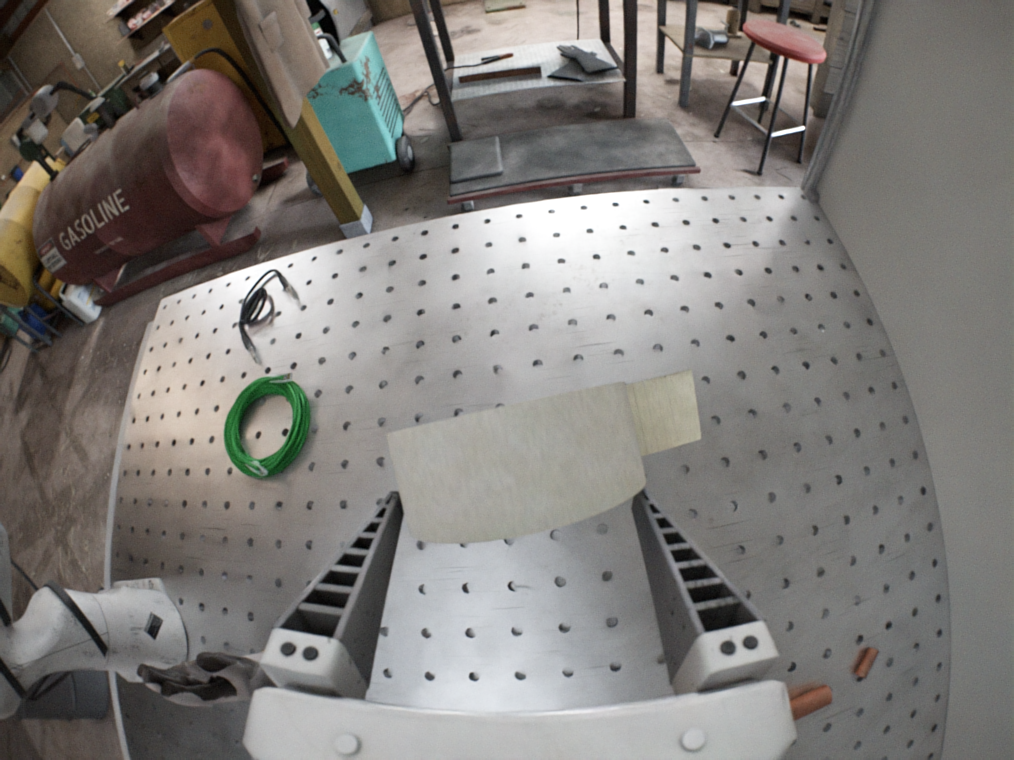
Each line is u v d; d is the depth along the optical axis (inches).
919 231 14.31
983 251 10.11
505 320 22.64
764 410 18.58
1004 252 8.79
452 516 5.00
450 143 68.72
